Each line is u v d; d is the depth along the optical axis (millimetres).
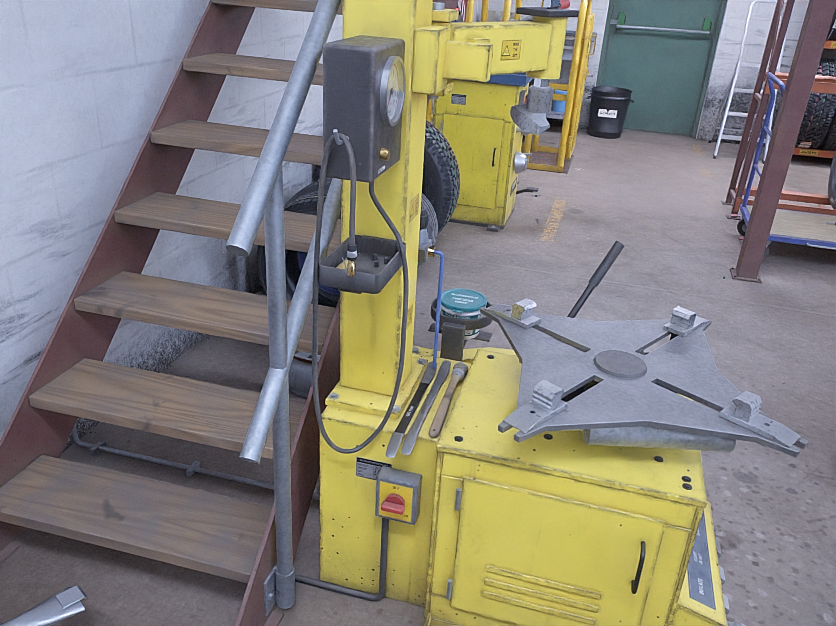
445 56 1486
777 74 4960
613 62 7421
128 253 2296
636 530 1548
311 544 2073
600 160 6383
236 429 1892
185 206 2268
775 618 1938
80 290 2111
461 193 4562
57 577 1923
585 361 1673
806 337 3455
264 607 1791
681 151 6868
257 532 1834
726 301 3781
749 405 1449
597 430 1509
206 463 2368
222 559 1749
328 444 1672
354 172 1326
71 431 2177
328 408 1762
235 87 3042
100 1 2207
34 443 2036
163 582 1925
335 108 1330
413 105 1506
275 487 1672
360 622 1843
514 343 1732
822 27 3498
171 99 2384
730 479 2452
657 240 4575
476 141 4404
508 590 1710
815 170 6456
